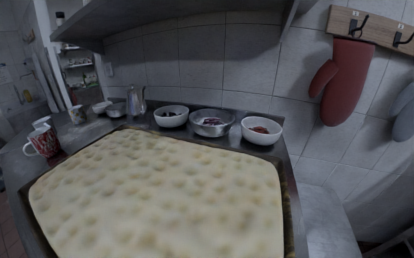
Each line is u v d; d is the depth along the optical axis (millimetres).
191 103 593
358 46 242
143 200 217
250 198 225
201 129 410
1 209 680
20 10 710
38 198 181
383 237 559
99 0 238
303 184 565
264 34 375
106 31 468
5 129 1087
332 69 303
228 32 410
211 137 450
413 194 361
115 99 751
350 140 420
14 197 177
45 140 294
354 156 439
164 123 469
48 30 811
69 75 1895
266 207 203
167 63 546
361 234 624
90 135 452
